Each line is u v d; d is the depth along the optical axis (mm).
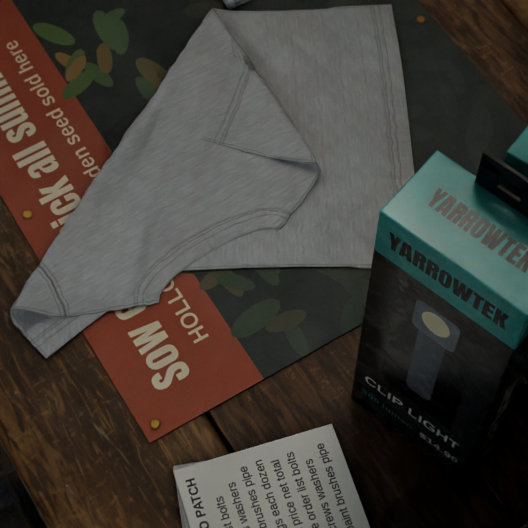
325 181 1152
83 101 1199
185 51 1210
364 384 1011
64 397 1053
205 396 1052
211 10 1233
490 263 774
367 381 1003
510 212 791
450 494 1013
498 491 1014
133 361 1067
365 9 1252
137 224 1127
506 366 822
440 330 850
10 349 1074
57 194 1148
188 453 1029
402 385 960
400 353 921
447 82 1212
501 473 1022
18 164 1164
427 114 1193
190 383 1058
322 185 1150
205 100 1192
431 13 1256
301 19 1245
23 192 1149
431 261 791
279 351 1073
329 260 1113
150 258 1110
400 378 954
